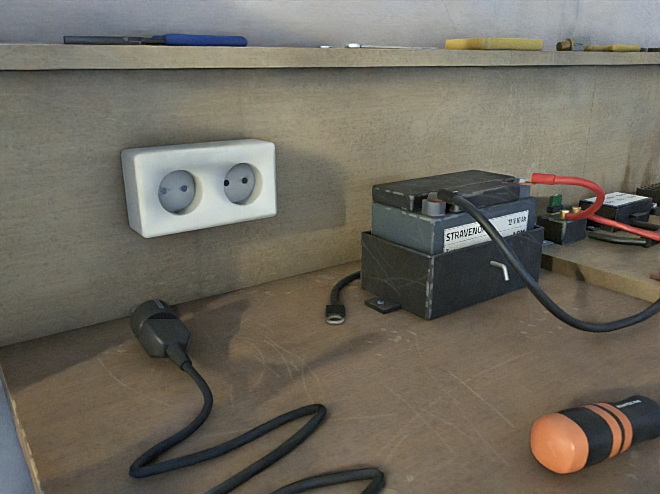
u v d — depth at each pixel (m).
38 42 0.528
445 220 0.513
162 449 0.343
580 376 0.428
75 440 0.359
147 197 0.476
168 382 0.425
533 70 0.791
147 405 0.396
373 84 0.639
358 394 0.407
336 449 0.349
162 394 0.409
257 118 0.566
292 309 0.551
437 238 0.512
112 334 0.503
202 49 0.493
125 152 0.486
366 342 0.484
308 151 0.610
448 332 0.501
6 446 0.600
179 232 0.503
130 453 0.347
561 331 0.501
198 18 0.607
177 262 0.554
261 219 0.597
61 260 0.492
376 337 0.493
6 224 0.461
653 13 1.109
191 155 0.489
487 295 0.564
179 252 0.553
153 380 0.428
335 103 0.615
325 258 0.659
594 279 0.606
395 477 0.324
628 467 0.331
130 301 0.537
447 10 0.804
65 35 0.539
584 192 0.941
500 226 0.560
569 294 0.581
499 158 0.795
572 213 0.692
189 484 0.320
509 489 0.314
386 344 0.480
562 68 0.827
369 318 0.530
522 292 0.587
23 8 0.515
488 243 0.544
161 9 0.583
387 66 0.613
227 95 0.542
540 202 0.877
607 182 0.975
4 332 0.480
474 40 0.737
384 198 0.552
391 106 0.661
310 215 0.632
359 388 0.415
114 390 0.415
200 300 0.575
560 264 0.636
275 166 0.542
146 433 0.366
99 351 0.473
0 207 0.455
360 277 0.633
